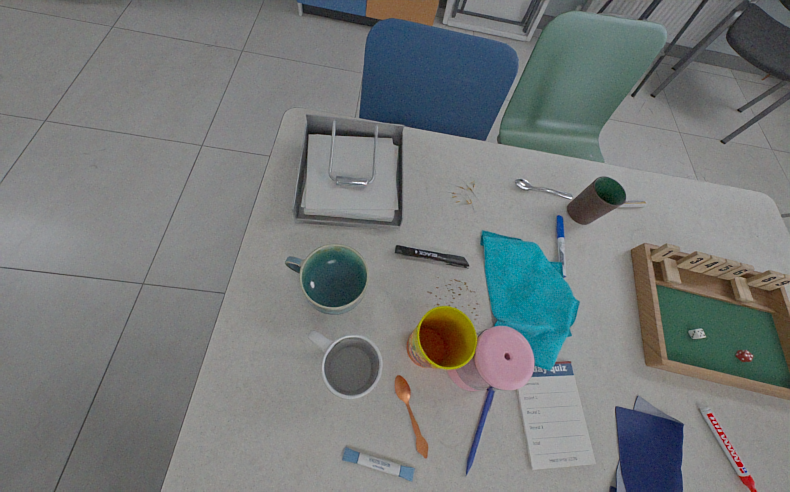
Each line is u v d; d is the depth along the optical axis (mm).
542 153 756
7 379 1032
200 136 1504
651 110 2066
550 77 1040
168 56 1672
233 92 1638
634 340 596
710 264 628
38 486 941
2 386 1023
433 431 488
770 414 576
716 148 2005
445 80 868
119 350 1109
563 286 590
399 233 616
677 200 757
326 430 469
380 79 879
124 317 1152
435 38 786
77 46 1614
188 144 1477
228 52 1744
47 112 1440
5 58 1524
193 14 1824
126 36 1687
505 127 1167
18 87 1470
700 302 640
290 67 1765
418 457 472
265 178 623
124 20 1730
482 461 481
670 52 2326
